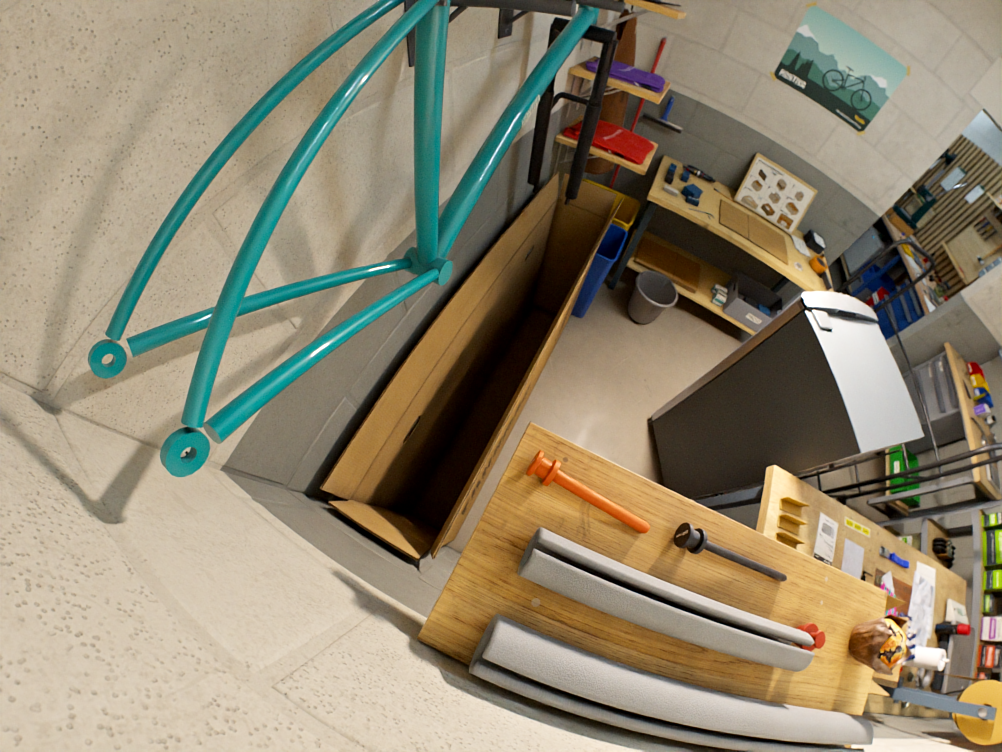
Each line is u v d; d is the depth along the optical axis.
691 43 1.109
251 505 0.380
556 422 1.788
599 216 1.338
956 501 1.203
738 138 1.406
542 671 0.240
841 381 0.697
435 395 1.090
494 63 0.543
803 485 0.814
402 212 0.584
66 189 0.116
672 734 0.218
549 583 0.289
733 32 0.962
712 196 1.577
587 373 1.928
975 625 0.632
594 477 0.378
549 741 0.193
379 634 0.264
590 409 1.837
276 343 0.446
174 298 0.261
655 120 1.541
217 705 0.086
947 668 0.470
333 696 0.144
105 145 0.128
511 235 1.085
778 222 1.550
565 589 0.287
